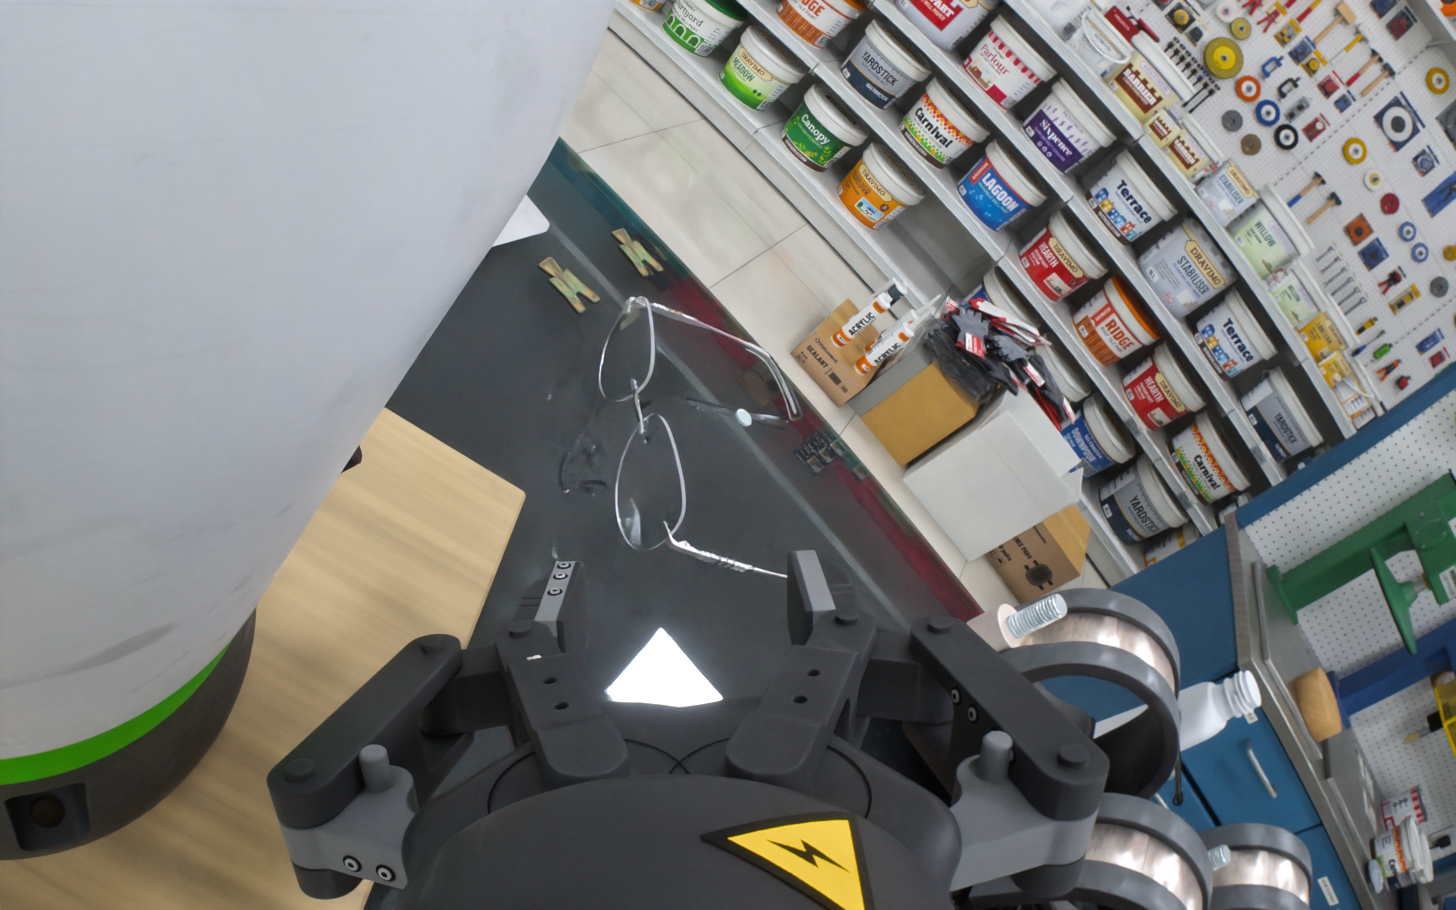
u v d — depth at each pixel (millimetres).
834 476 487
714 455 441
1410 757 1377
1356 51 2795
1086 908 394
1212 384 2398
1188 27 3398
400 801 134
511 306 428
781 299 2699
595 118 2772
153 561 74
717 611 381
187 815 207
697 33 3126
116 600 77
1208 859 243
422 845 114
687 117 3157
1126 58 2248
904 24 2606
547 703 138
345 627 262
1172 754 283
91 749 138
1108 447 2739
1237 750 1282
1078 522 2491
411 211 60
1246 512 1566
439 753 166
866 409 2517
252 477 72
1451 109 2507
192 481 65
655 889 68
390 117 52
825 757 121
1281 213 2112
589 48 71
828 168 3249
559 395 409
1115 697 1514
